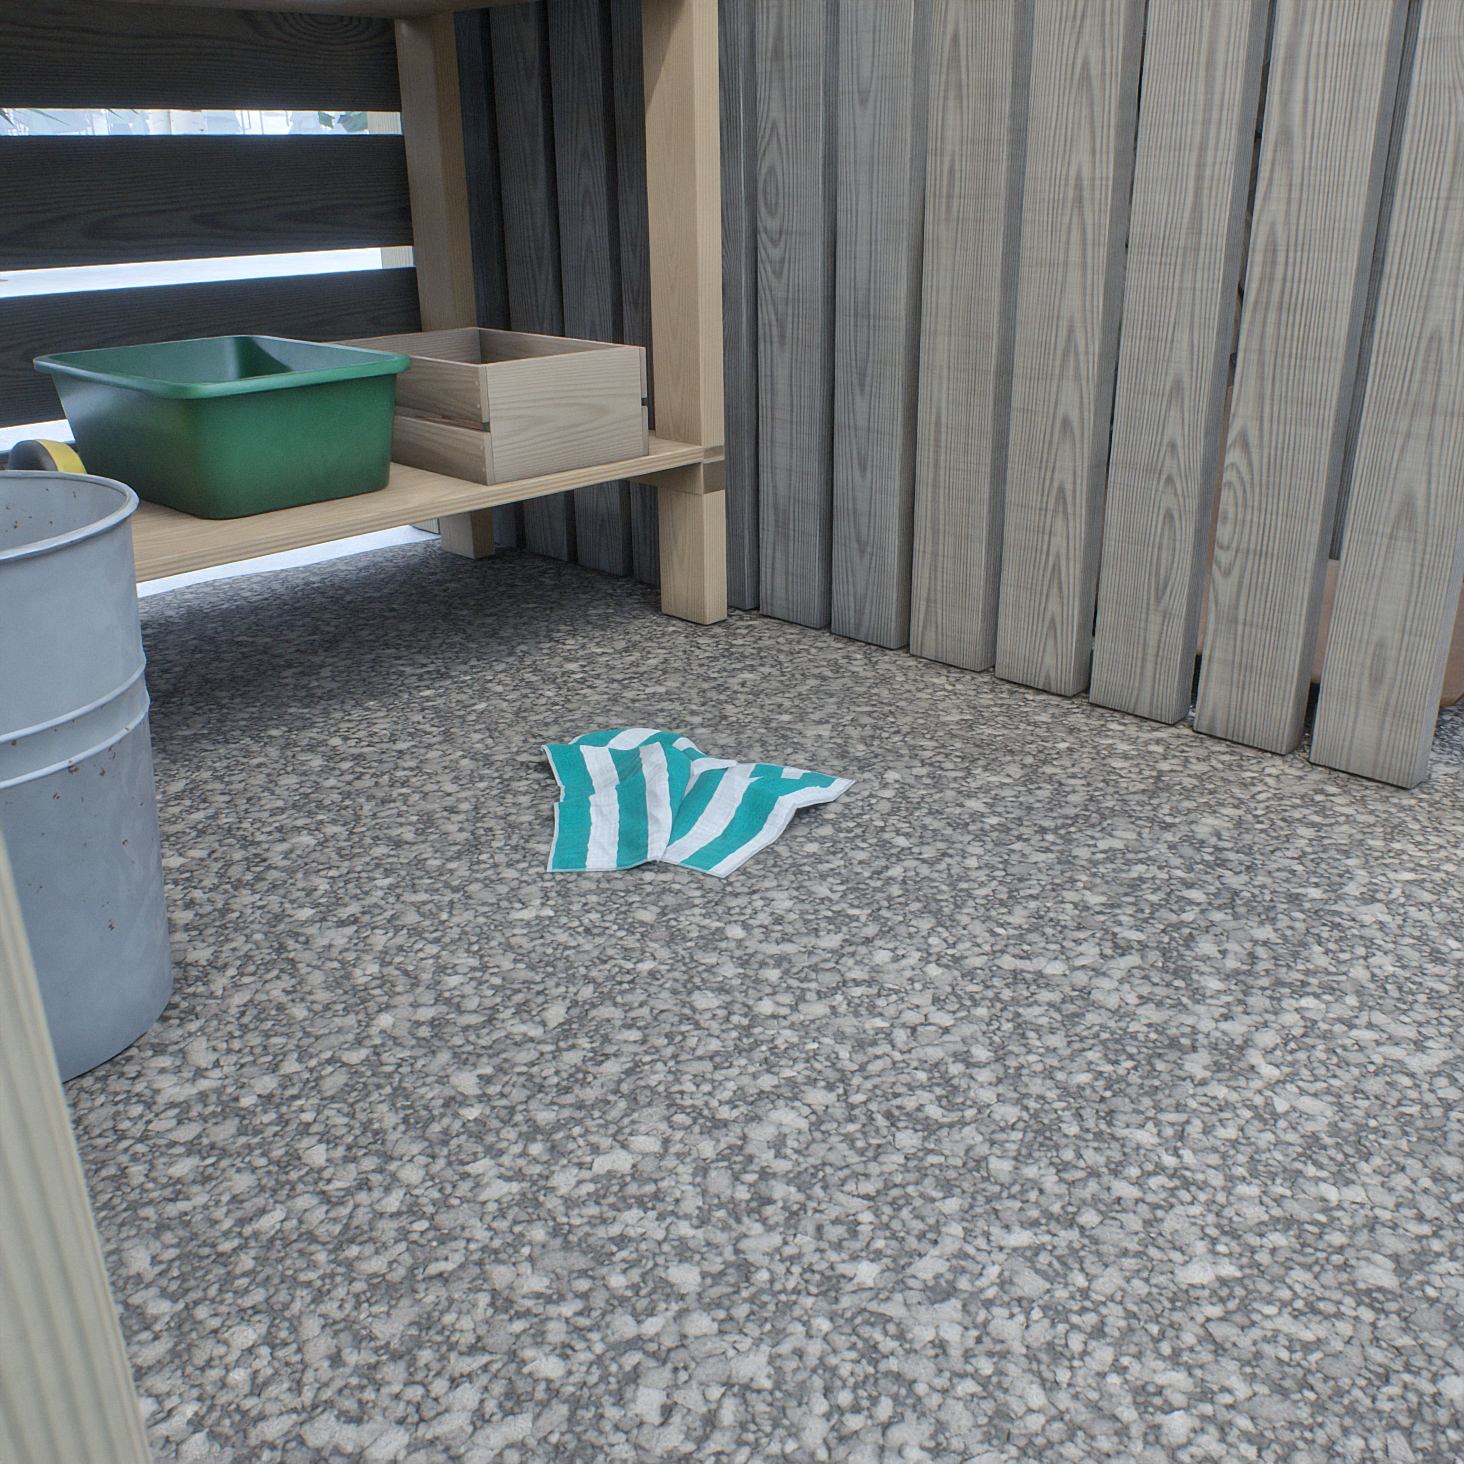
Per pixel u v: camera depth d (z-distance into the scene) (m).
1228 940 1.023
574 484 1.513
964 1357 0.669
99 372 1.334
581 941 1.034
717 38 1.497
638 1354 0.673
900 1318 0.693
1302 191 1.172
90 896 0.851
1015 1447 0.622
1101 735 1.387
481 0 1.600
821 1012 0.943
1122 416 1.345
